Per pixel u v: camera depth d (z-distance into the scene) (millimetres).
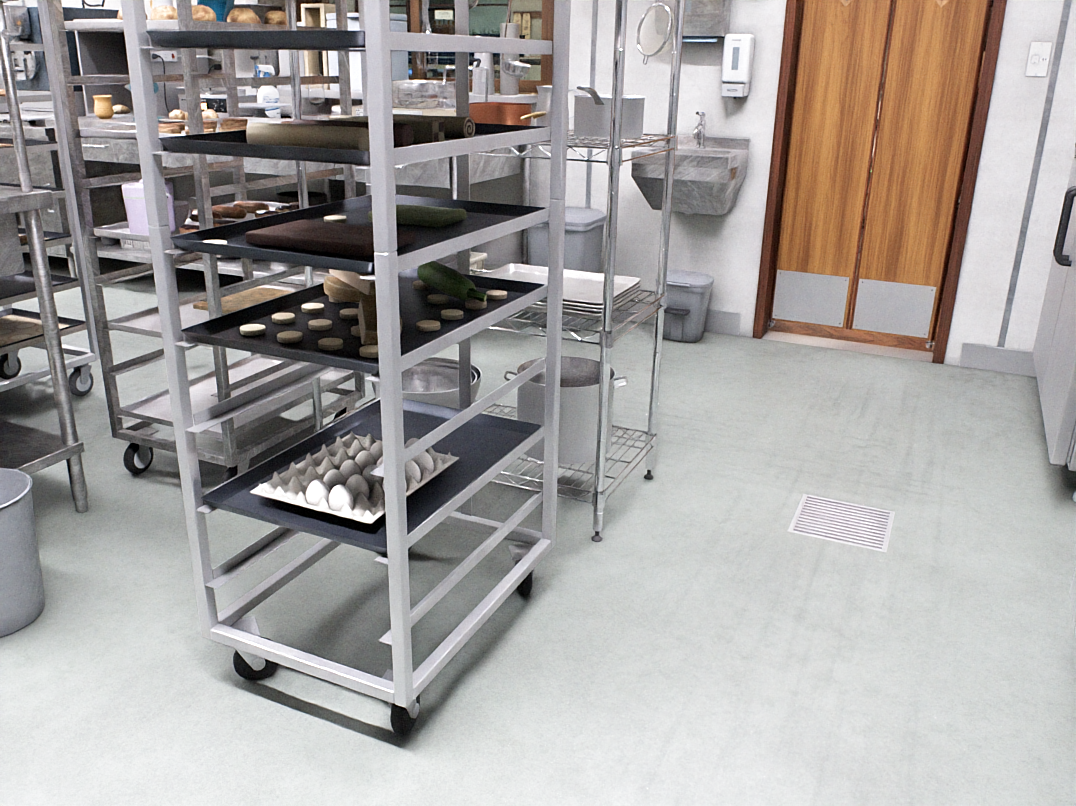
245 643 1687
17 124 2093
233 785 1544
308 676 1822
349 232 1519
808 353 3907
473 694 1780
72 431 2370
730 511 2523
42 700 1735
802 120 3799
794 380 3572
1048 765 1615
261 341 1539
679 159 3648
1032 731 1699
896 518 2499
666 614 2049
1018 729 1704
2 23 2018
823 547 2343
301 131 1413
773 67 3728
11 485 2009
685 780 1574
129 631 1951
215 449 2858
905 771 1599
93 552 2256
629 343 3999
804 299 4027
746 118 3836
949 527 2454
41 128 4627
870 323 3938
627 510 2519
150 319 2590
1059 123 3363
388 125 1232
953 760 1626
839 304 3969
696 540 2368
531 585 2079
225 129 2369
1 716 1690
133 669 1830
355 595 2100
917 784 1570
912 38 3533
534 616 2033
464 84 1827
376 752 1626
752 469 2786
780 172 3871
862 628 2008
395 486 1411
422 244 1549
